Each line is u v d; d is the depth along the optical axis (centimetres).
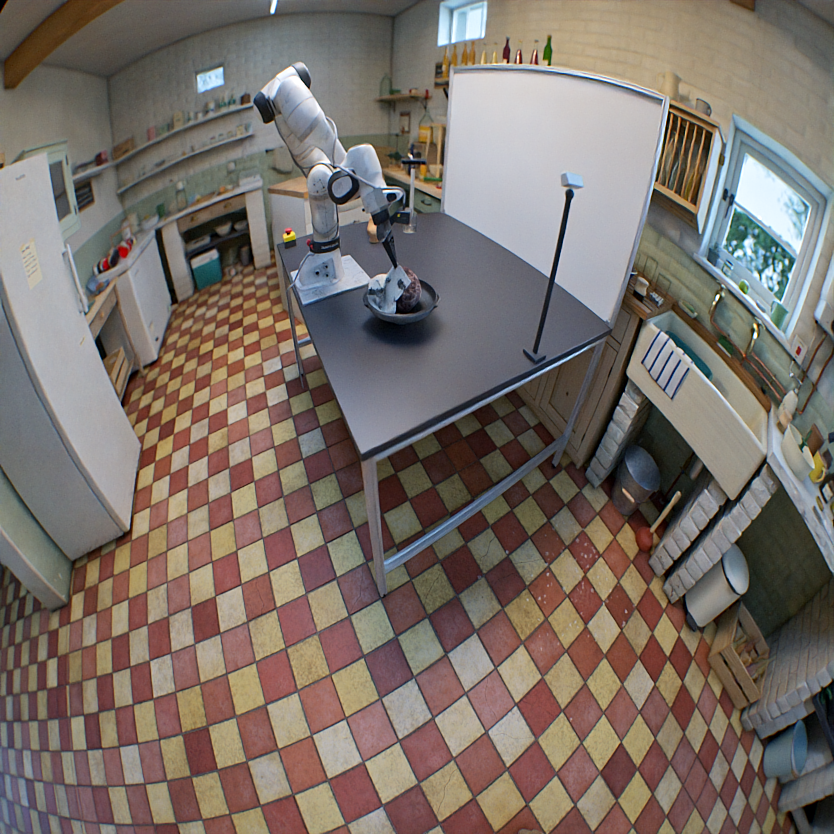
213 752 71.0
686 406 98.2
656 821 55.2
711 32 45.2
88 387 91.6
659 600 120.2
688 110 70.4
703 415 90.9
